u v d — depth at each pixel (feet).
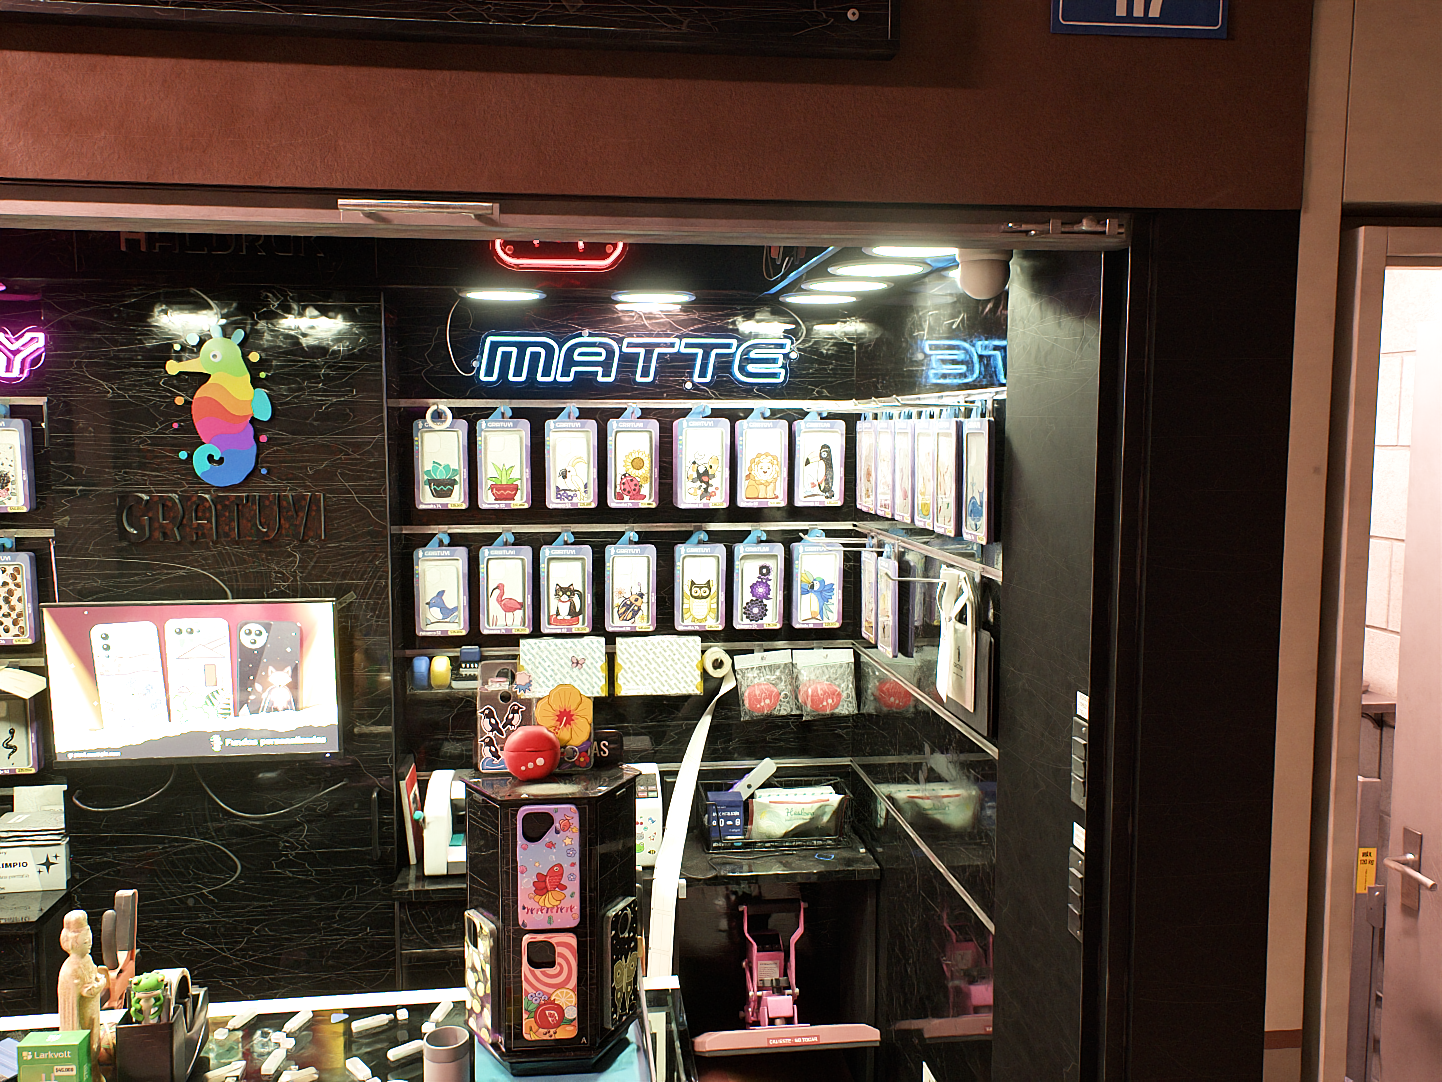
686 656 9.081
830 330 9.157
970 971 6.705
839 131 4.175
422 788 9.108
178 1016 4.987
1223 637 4.539
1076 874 5.181
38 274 7.806
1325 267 4.449
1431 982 7.389
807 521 9.275
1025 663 5.836
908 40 4.175
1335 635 4.632
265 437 7.998
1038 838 5.704
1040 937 5.699
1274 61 4.340
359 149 3.990
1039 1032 5.730
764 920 9.537
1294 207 4.401
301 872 8.371
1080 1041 4.917
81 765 7.901
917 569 7.620
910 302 7.717
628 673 9.038
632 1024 5.536
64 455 7.927
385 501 8.202
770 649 9.335
